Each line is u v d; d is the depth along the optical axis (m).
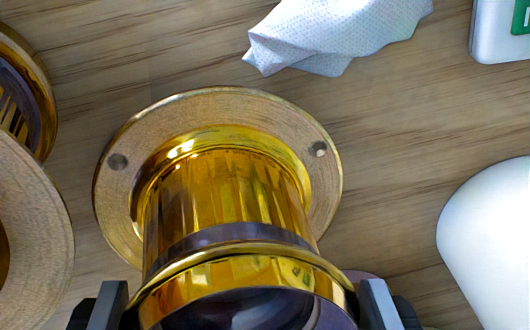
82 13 0.201
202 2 0.205
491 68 0.237
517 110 0.251
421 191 0.268
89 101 0.219
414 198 0.269
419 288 0.304
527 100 0.249
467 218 0.257
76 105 0.219
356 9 0.184
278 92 0.229
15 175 0.136
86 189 0.240
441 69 0.234
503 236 0.237
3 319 0.161
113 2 0.200
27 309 0.160
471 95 0.243
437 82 0.237
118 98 0.220
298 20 0.191
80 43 0.206
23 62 0.189
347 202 0.265
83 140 0.228
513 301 0.222
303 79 0.227
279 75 0.225
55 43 0.205
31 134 0.192
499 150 0.261
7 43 0.186
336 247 0.279
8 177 0.136
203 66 0.218
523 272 0.222
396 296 0.180
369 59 0.227
